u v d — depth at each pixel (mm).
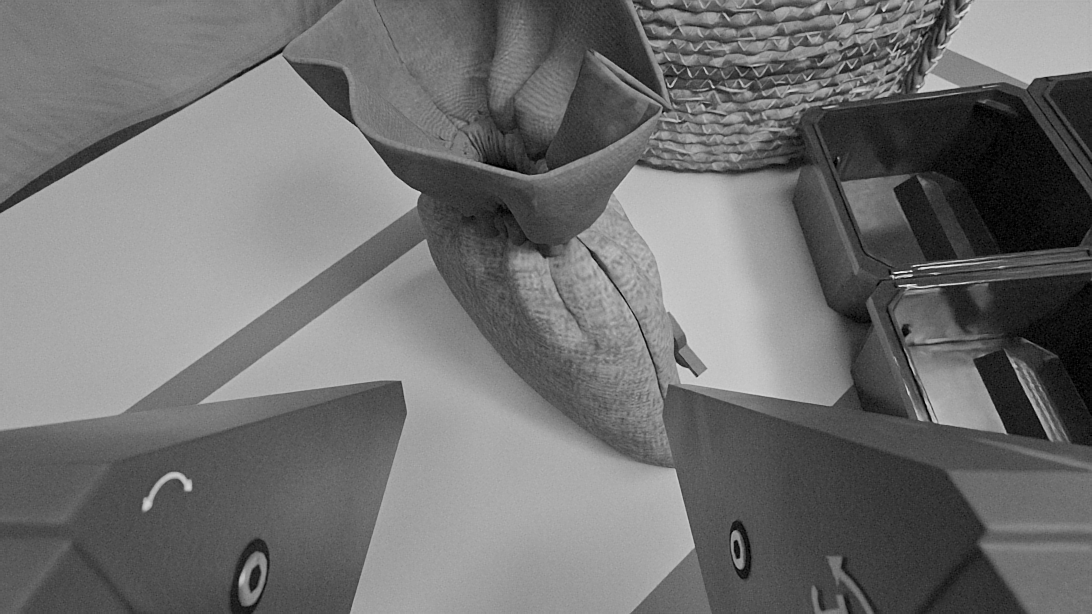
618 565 254
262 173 421
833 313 302
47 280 394
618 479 273
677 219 347
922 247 311
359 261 364
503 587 255
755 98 298
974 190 320
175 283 376
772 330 301
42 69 416
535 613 248
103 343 359
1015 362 263
